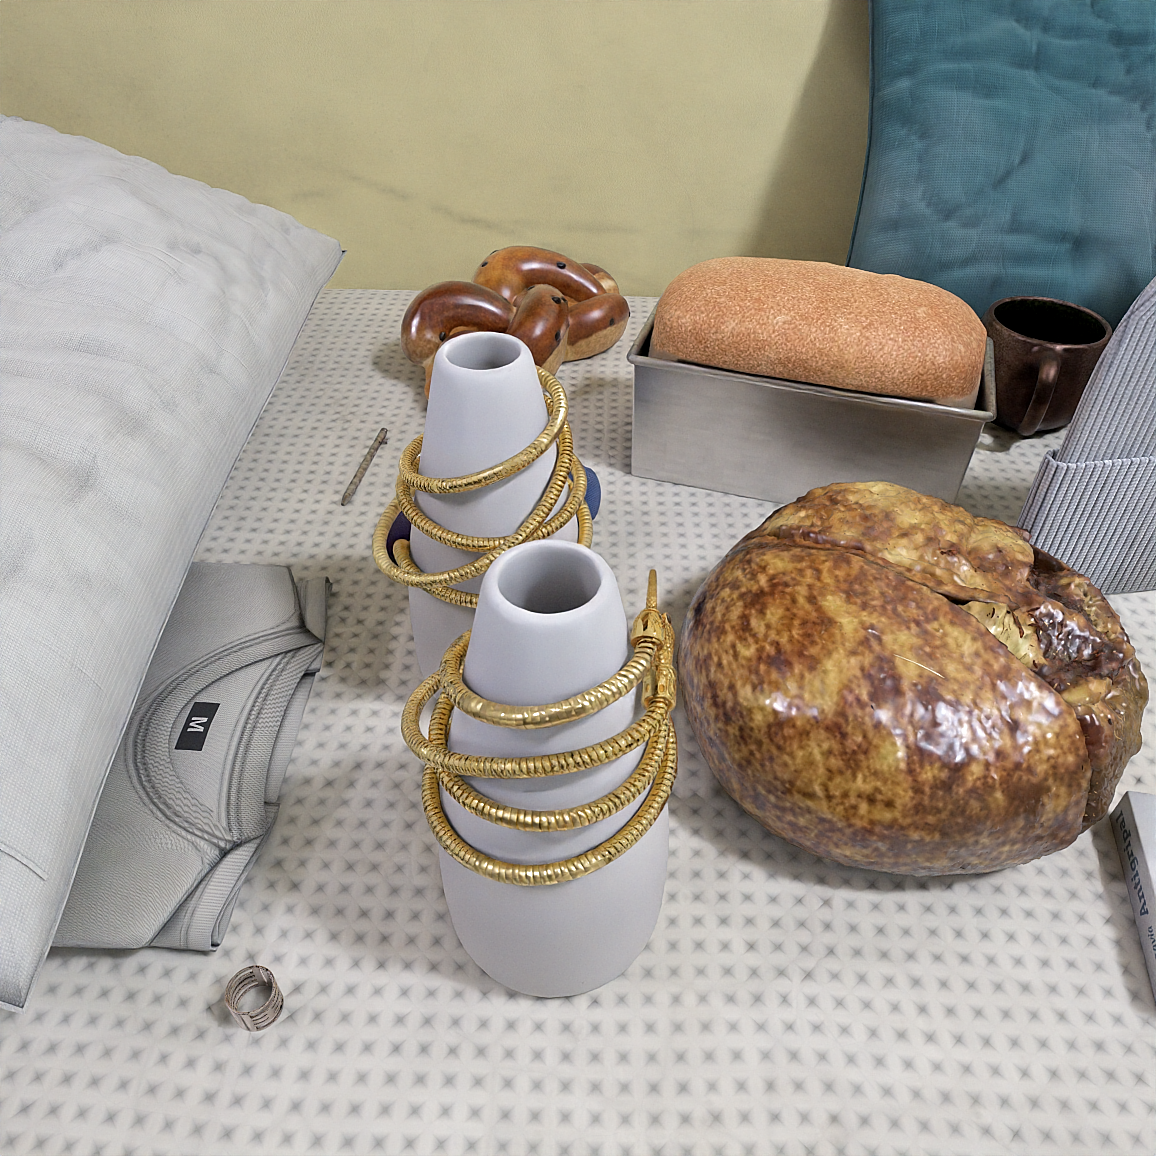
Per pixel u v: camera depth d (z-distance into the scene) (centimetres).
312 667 52.7
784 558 46.9
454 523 42.8
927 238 76.8
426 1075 37.1
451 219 98.0
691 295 60.3
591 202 96.1
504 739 30.5
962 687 40.2
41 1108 36.0
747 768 42.3
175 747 47.8
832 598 43.8
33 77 90.2
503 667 29.1
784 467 64.1
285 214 79.5
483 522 42.5
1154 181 75.2
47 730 38.3
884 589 43.9
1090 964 40.9
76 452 46.5
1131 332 46.2
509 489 41.9
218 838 43.7
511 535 41.8
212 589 55.7
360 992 39.7
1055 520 53.7
